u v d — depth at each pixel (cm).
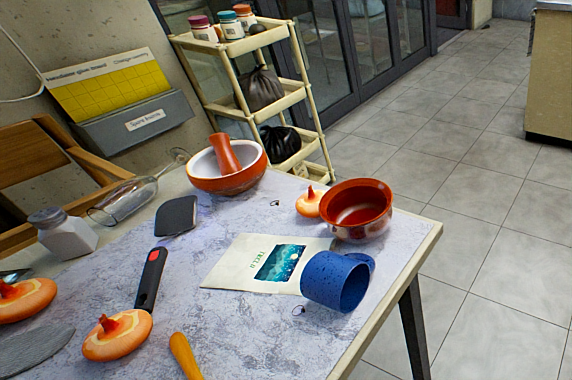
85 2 114.5
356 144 234.7
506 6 454.2
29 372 53.5
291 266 67.0
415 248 70.6
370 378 121.5
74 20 113.4
